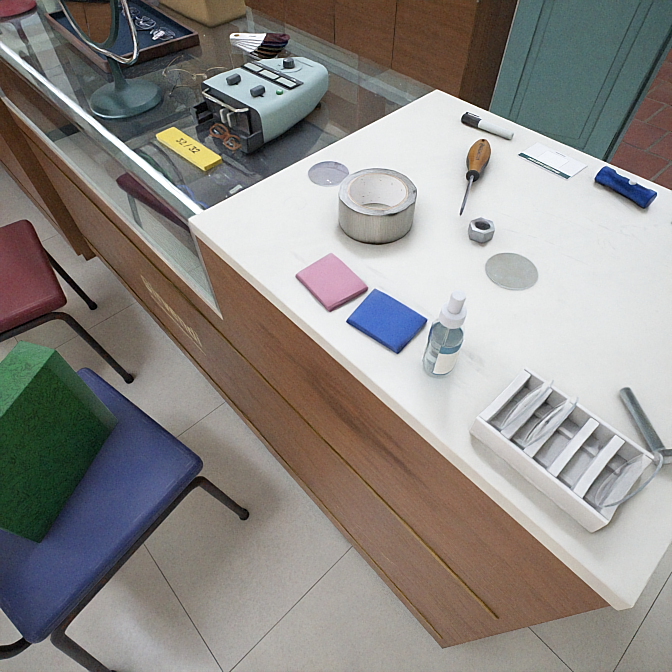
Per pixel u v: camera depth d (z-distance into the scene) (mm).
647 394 469
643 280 563
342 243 613
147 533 880
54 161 1272
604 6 1579
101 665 981
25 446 741
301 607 1139
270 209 659
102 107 820
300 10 2395
